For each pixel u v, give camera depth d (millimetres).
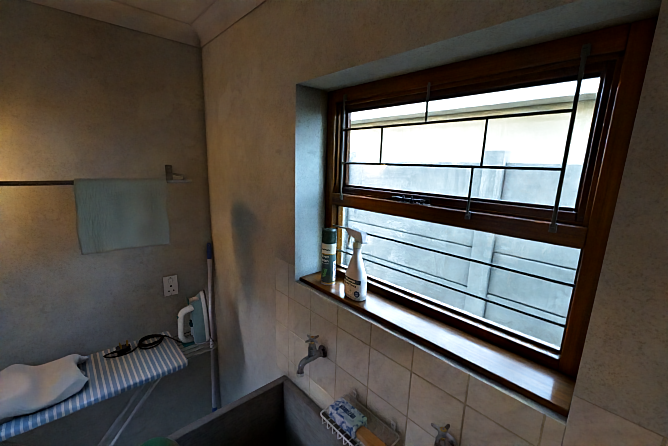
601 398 529
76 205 1182
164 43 1530
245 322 1632
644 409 489
